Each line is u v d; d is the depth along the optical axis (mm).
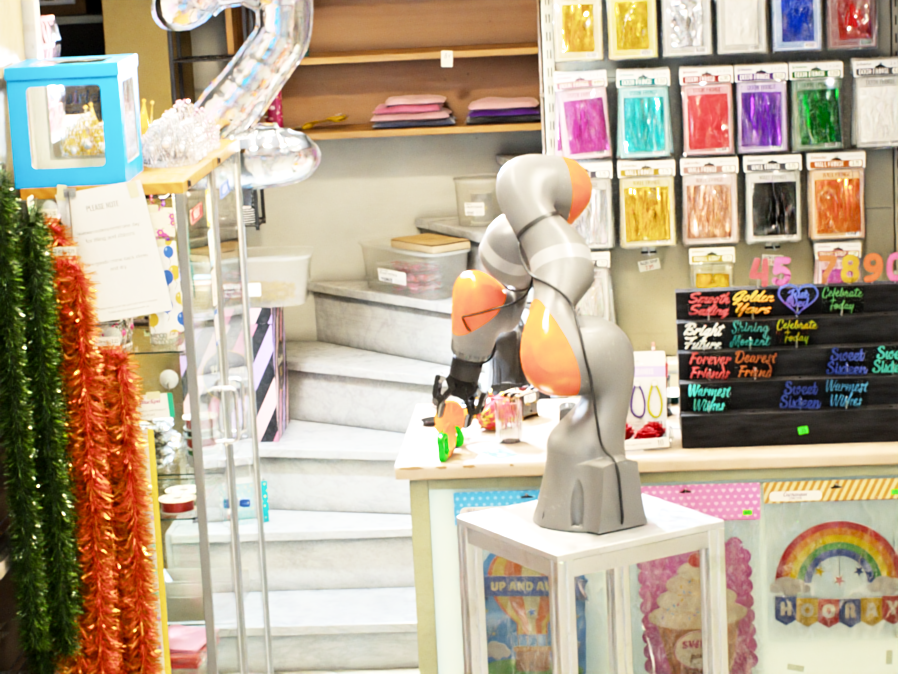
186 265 5518
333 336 8406
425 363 7994
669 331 7235
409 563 7611
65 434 5454
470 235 8000
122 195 5497
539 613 5978
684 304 6080
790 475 5876
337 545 7617
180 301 5537
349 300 8305
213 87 6367
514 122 8079
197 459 5601
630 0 6943
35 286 5337
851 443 5908
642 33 6951
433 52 8013
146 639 5627
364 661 7324
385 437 7871
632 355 5405
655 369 6074
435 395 5962
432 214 8373
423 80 8285
